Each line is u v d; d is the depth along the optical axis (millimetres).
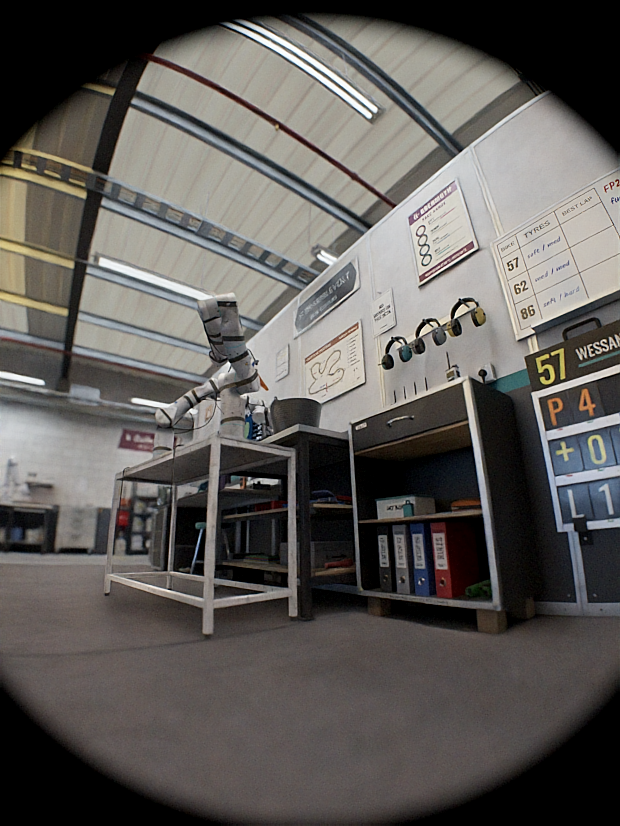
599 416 1265
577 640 952
